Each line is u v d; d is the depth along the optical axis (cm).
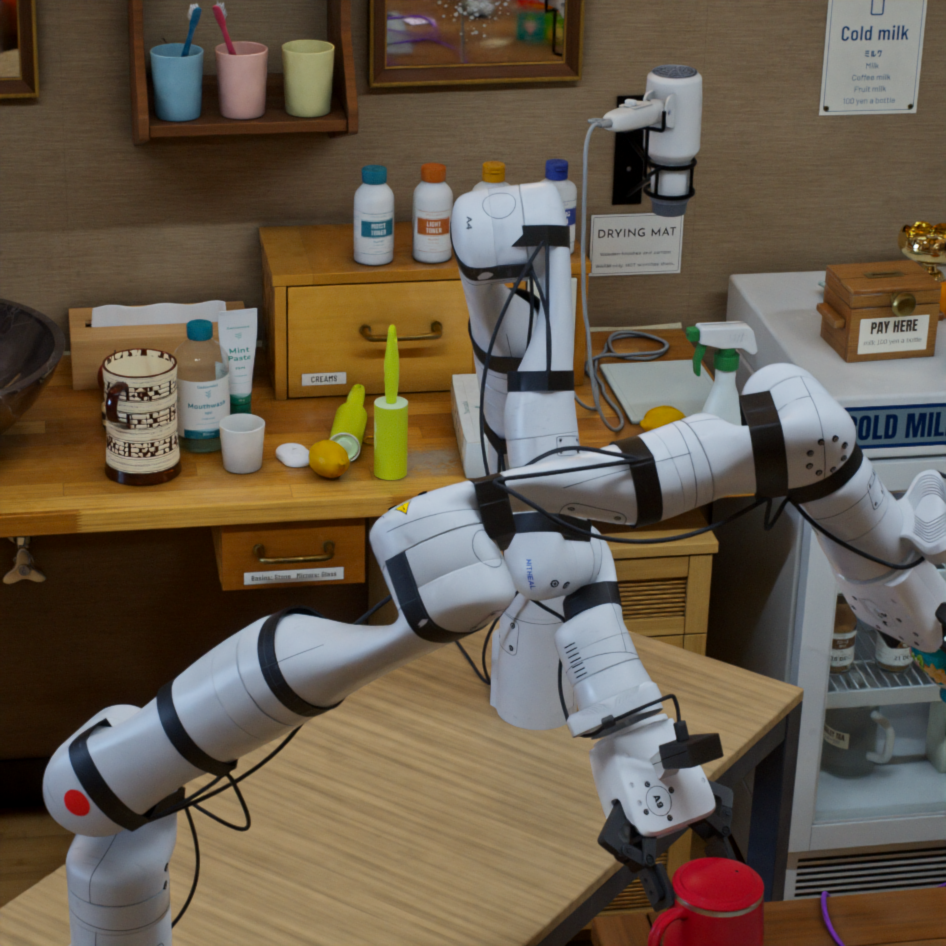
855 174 365.0
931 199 368.8
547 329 230.9
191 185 348.5
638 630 331.0
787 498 202.0
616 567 326.3
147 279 353.3
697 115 328.7
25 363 329.1
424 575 187.1
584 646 231.2
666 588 329.7
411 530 187.7
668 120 325.4
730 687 287.4
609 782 228.6
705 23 351.1
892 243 370.8
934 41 358.1
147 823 218.1
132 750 206.0
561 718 278.2
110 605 374.4
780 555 344.5
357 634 194.0
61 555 369.5
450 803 263.7
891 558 205.9
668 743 226.2
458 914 245.4
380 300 338.6
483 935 242.3
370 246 337.2
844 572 207.7
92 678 379.2
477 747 274.2
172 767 205.2
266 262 342.3
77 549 369.5
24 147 342.0
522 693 276.3
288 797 264.1
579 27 346.0
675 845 347.0
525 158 355.2
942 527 204.0
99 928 217.1
